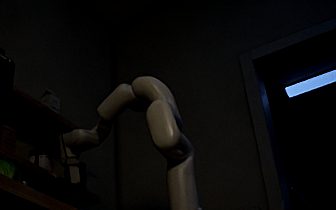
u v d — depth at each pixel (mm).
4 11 2431
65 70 2777
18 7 2555
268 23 2842
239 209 2418
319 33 2620
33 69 2502
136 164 2863
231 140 2620
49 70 2632
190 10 3204
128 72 3231
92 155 2733
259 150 2494
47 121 2174
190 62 3005
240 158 2544
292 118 4808
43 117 2143
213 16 3080
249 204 2403
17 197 1194
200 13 3148
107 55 3309
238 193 2460
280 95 4426
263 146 2493
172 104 1734
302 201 6208
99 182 2702
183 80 2969
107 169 2823
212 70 2893
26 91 2390
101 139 2023
